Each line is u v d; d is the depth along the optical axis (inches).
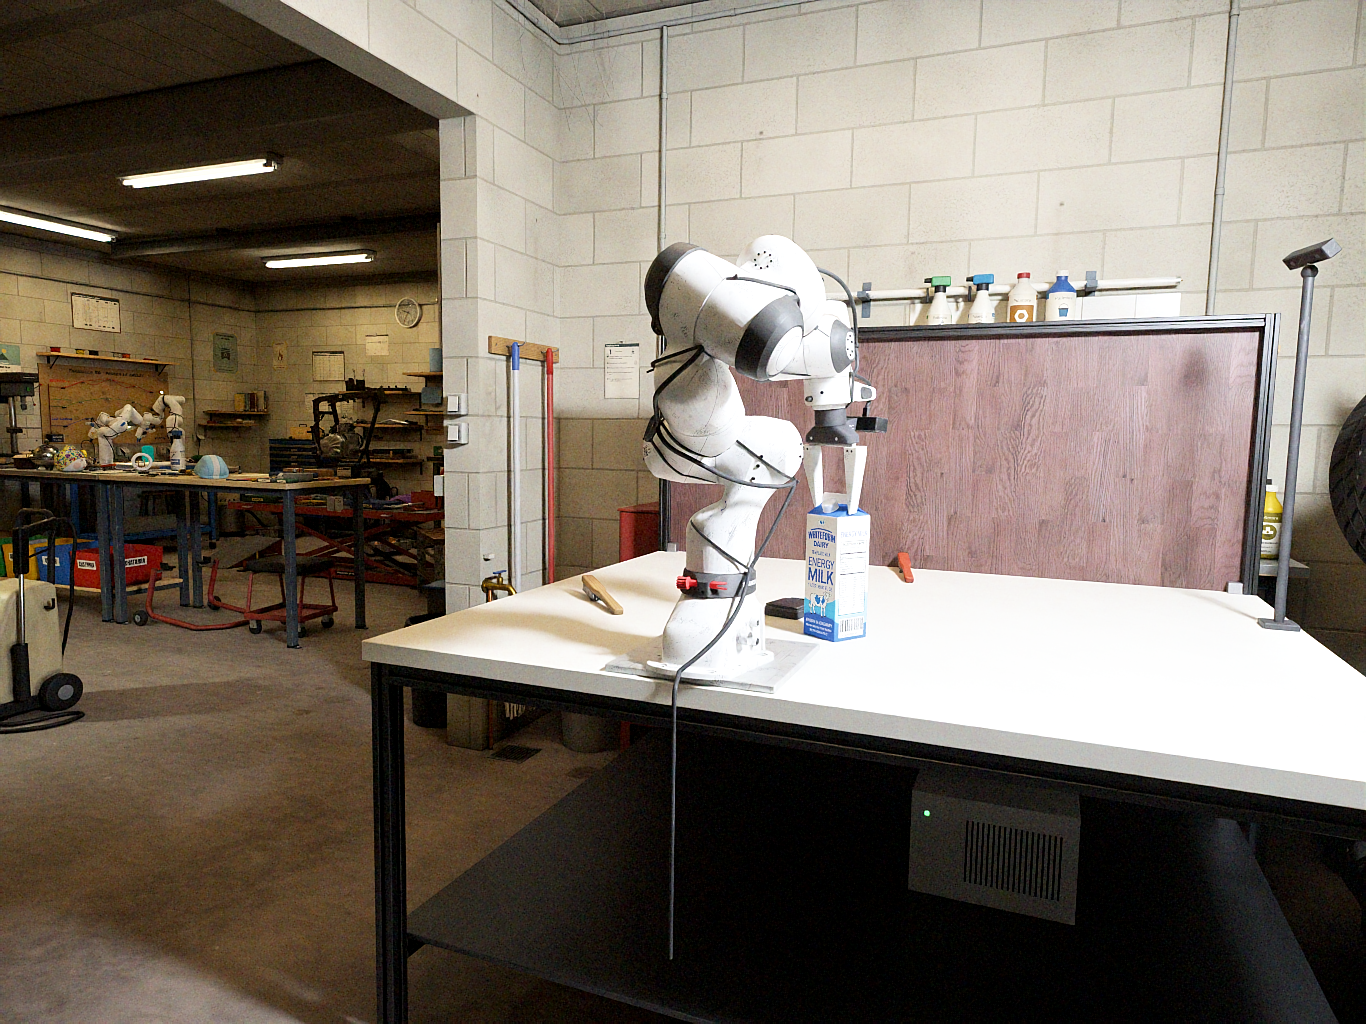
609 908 66.29
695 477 53.40
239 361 369.42
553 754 121.45
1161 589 84.43
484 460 119.17
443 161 116.13
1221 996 57.25
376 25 96.23
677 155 126.29
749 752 98.73
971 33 110.15
